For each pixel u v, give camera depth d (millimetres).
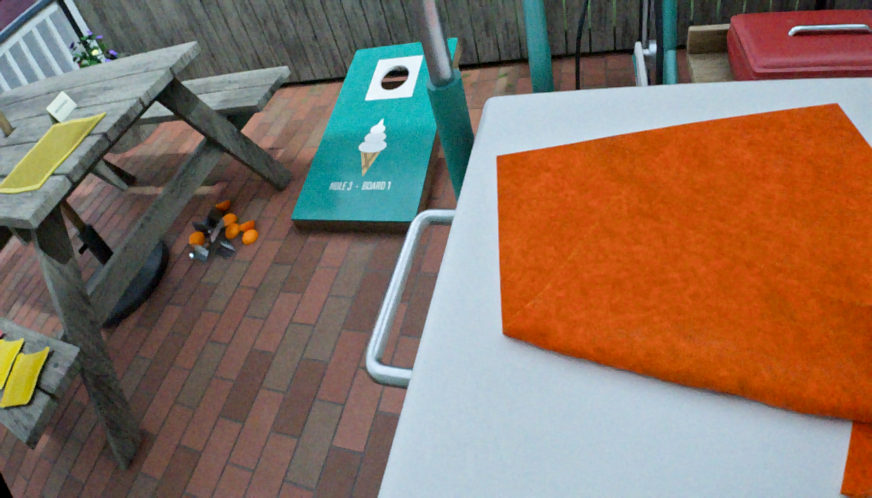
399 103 2005
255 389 1395
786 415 226
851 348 232
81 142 1141
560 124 439
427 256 1604
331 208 1780
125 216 2272
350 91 2149
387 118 1973
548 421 260
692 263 300
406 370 321
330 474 1167
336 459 1192
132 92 1284
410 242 404
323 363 1407
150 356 1582
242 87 1859
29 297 2010
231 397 1393
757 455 218
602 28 2095
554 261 331
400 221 1657
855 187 305
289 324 1545
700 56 572
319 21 2435
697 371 243
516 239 353
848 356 229
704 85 428
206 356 1527
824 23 455
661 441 237
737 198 328
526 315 295
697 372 243
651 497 220
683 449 231
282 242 1836
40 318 1879
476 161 432
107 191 2510
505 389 279
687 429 237
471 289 335
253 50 2662
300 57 2614
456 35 2296
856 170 315
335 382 1353
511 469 247
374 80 2143
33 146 1243
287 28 2511
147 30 2763
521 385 278
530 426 260
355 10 2344
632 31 2068
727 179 342
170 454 1296
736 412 235
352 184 1818
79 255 2139
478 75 2353
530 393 273
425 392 289
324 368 1394
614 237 330
